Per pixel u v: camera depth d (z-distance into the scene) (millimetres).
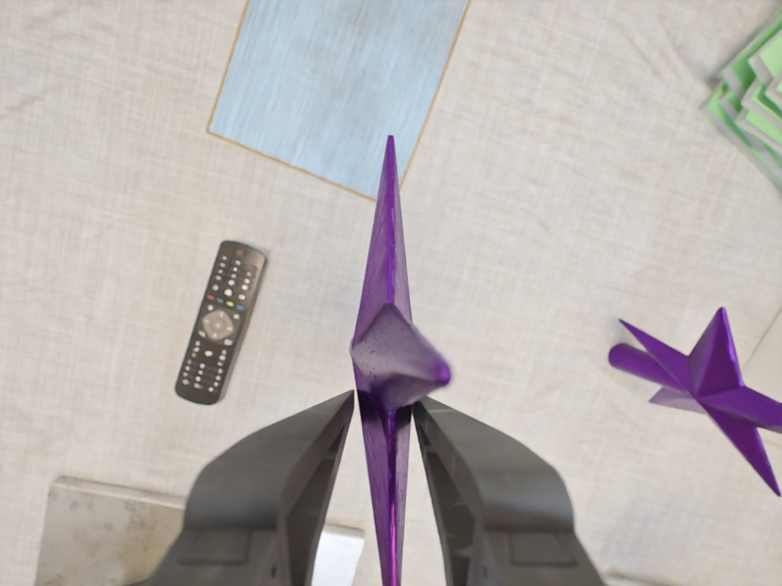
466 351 363
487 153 334
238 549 56
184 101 307
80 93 299
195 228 324
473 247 347
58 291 322
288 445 77
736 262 372
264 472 64
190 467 359
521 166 339
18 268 317
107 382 339
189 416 351
